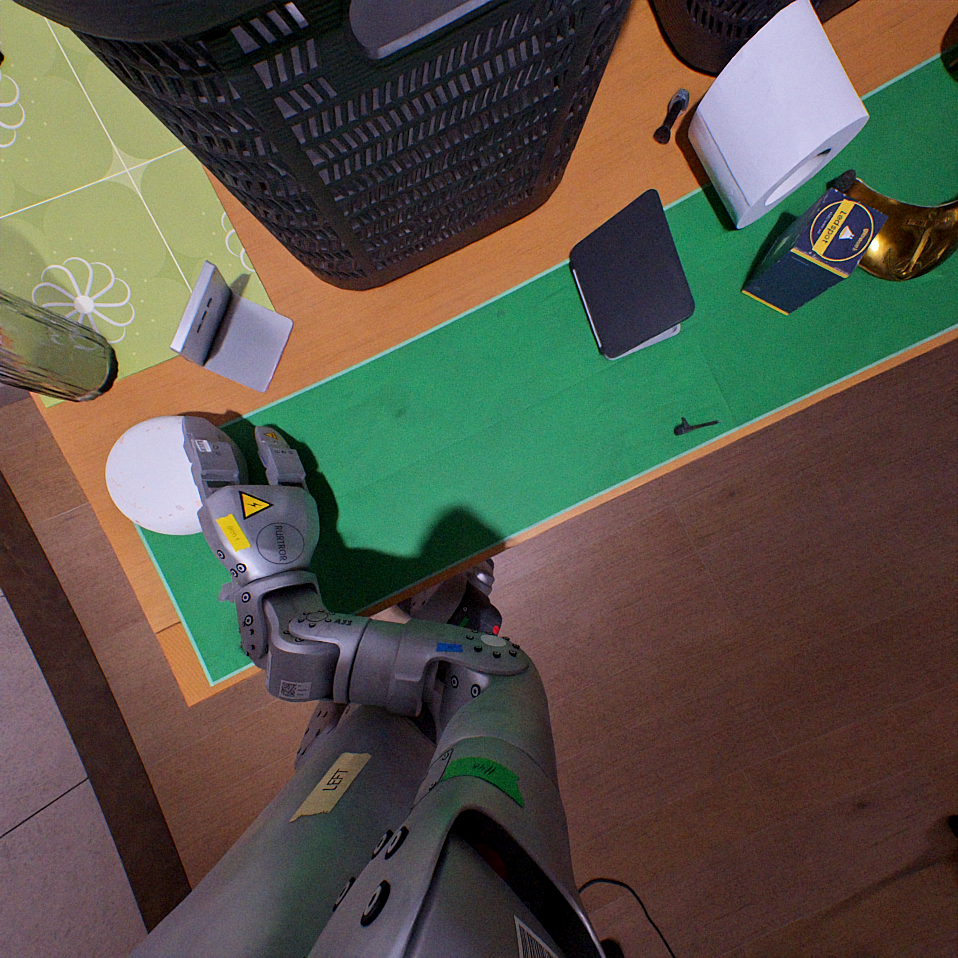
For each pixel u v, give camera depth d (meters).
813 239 0.363
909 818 1.175
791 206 0.432
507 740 0.177
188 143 0.258
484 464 0.427
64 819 0.958
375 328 0.431
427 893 0.102
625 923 1.169
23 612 1.082
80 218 0.430
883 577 1.186
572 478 0.427
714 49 0.410
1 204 0.430
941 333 0.429
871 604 1.185
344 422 0.428
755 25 0.388
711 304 0.430
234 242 0.430
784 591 1.185
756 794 1.175
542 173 0.374
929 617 1.184
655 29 0.436
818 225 0.364
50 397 0.427
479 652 0.271
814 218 0.364
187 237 0.430
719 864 1.172
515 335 0.429
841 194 0.364
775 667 1.181
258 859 0.170
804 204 0.432
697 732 1.178
